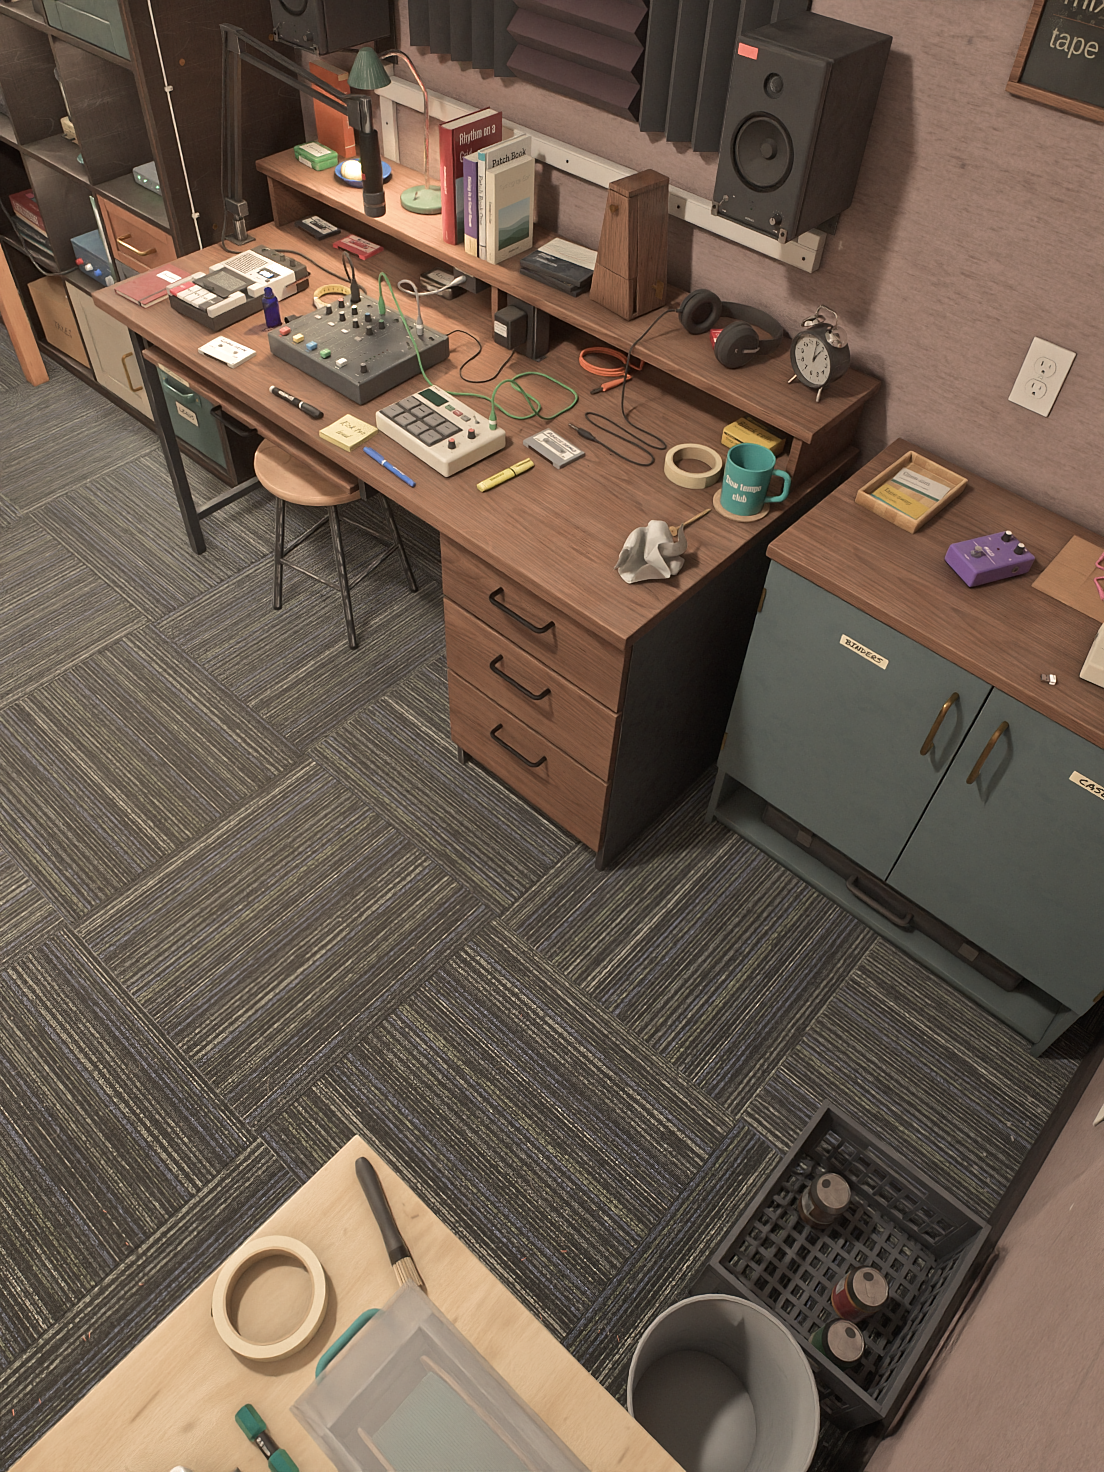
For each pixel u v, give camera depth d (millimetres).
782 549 1648
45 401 3204
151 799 2261
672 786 2236
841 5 1525
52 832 2196
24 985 1973
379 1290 952
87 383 3260
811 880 2130
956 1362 1390
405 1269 948
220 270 2176
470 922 2098
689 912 2131
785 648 1769
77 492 2924
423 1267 966
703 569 1700
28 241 3057
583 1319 1647
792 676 1796
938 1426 1265
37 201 2780
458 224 2061
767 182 1524
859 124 1518
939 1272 1672
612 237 1834
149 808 2245
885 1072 1927
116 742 2357
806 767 1908
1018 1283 1375
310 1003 1974
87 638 2562
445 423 1860
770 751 1954
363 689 2488
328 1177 1015
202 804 2257
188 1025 1936
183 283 2140
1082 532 1707
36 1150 1779
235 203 2288
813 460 1835
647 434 1937
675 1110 1869
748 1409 1571
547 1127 1841
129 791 2272
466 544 1747
